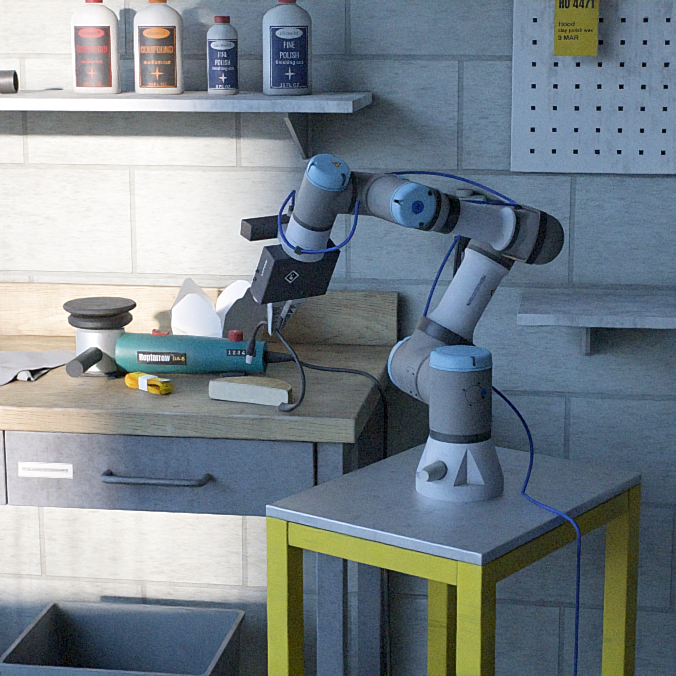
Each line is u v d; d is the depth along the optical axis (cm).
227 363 277.7
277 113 302.0
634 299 295.0
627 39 288.8
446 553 217.7
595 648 313.6
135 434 259.2
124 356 279.5
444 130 298.0
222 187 306.3
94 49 291.4
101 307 277.6
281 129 302.5
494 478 238.2
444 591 271.4
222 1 299.4
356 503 235.8
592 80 291.1
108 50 291.5
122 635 310.3
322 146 302.0
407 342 251.3
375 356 296.1
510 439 307.8
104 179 309.5
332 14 296.8
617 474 249.5
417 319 305.8
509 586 313.6
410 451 262.3
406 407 309.6
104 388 272.9
